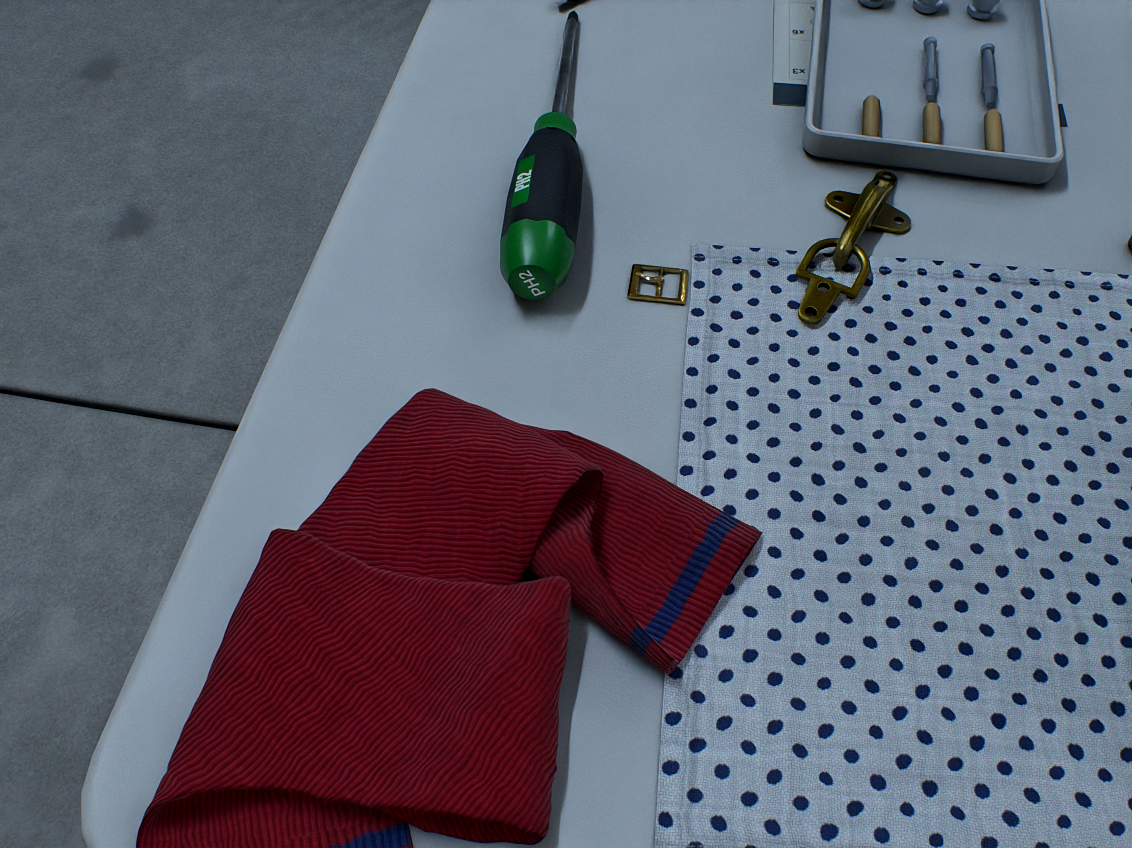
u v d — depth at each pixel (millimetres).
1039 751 339
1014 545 381
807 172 496
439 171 497
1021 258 464
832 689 351
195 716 334
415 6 1621
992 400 419
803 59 543
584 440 406
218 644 362
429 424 398
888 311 445
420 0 1629
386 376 428
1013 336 437
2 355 1233
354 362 432
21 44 1572
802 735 343
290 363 432
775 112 520
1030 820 327
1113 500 392
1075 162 499
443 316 446
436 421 398
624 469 396
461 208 483
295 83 1516
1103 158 501
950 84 527
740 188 490
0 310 1273
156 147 1439
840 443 407
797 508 391
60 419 1181
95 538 1095
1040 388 422
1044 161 476
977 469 400
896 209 478
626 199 486
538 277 431
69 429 1173
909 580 374
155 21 1602
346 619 355
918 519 388
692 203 484
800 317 439
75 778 954
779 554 380
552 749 329
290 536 367
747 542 374
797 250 467
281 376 428
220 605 371
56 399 1203
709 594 366
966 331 439
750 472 400
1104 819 327
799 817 328
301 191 1388
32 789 948
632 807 331
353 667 345
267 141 1445
